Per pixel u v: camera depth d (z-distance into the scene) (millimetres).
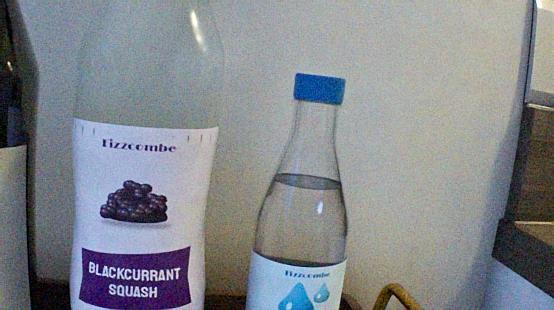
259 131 381
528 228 412
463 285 446
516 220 422
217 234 391
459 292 446
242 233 394
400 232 421
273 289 291
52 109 348
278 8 365
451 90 404
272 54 371
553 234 400
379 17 381
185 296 272
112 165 245
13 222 255
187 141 253
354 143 397
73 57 344
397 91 396
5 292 255
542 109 406
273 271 289
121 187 248
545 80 412
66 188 361
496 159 426
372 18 380
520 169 420
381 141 401
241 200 389
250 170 386
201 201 275
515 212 422
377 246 419
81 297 262
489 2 396
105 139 242
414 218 421
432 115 405
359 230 413
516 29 406
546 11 400
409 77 395
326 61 380
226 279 400
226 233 392
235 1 358
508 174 432
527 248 395
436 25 391
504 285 426
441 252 433
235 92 372
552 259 361
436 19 390
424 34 390
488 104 414
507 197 436
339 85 285
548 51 407
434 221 425
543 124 409
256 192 390
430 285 438
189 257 272
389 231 419
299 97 288
